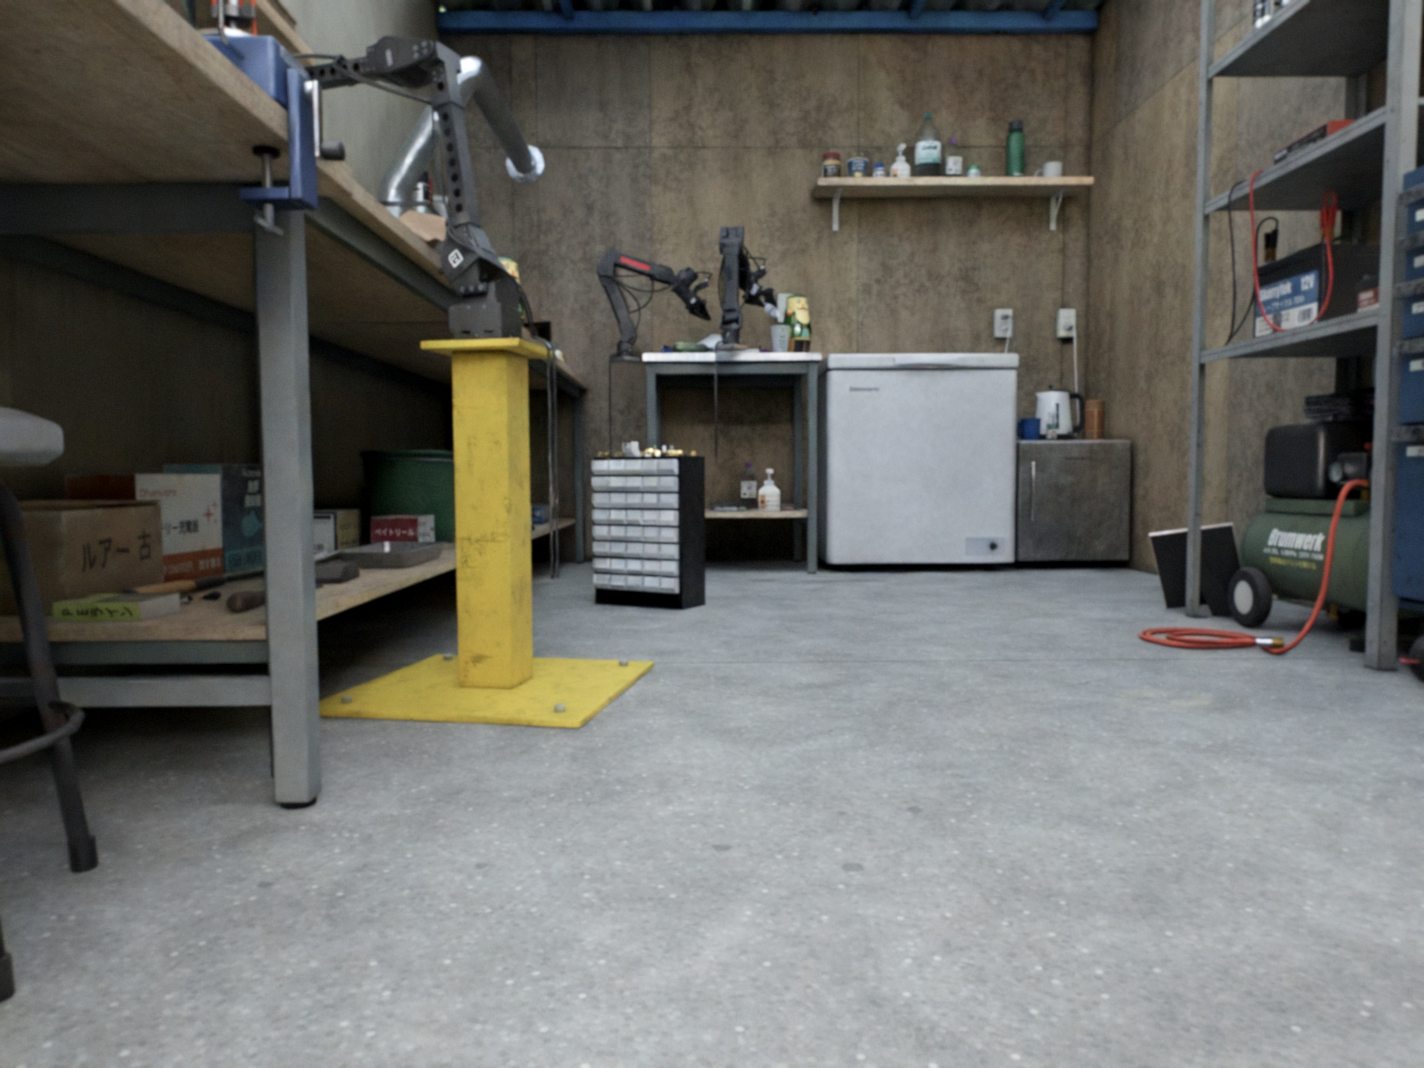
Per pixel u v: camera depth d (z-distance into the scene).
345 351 2.840
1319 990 0.699
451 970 0.734
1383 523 1.811
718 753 1.306
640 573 2.760
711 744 1.350
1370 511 2.041
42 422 0.776
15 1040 0.645
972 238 4.185
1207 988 0.703
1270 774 1.202
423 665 1.869
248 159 0.979
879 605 2.791
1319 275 2.159
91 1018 0.671
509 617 1.647
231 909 0.840
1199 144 2.461
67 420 1.660
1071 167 4.171
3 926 0.810
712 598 2.972
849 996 0.694
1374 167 2.129
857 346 4.216
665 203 4.162
